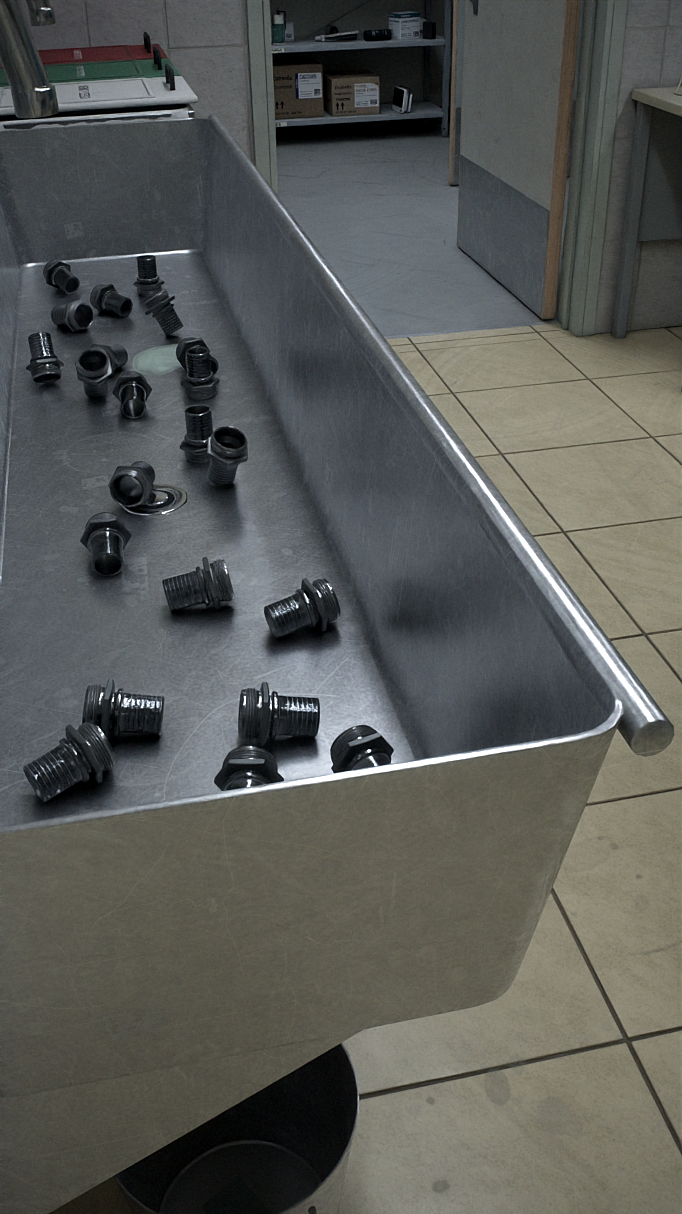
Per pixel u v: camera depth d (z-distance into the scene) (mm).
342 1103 1172
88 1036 620
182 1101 724
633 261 3435
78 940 562
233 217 1762
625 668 586
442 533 828
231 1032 649
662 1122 1325
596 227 3401
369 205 5092
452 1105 1352
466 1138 1315
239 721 914
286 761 888
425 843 572
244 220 1659
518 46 3583
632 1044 1417
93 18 2827
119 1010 610
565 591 649
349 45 6041
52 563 1155
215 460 1260
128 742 912
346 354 1090
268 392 1504
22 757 899
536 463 2823
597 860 1685
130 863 532
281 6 6250
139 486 1286
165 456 1363
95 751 850
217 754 897
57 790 844
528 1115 1338
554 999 1477
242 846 542
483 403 3149
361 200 5175
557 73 3322
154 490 1287
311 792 527
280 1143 1307
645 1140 1306
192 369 1490
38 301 1888
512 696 706
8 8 612
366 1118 1341
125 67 2458
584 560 2428
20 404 1512
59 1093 694
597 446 2899
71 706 953
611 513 2595
